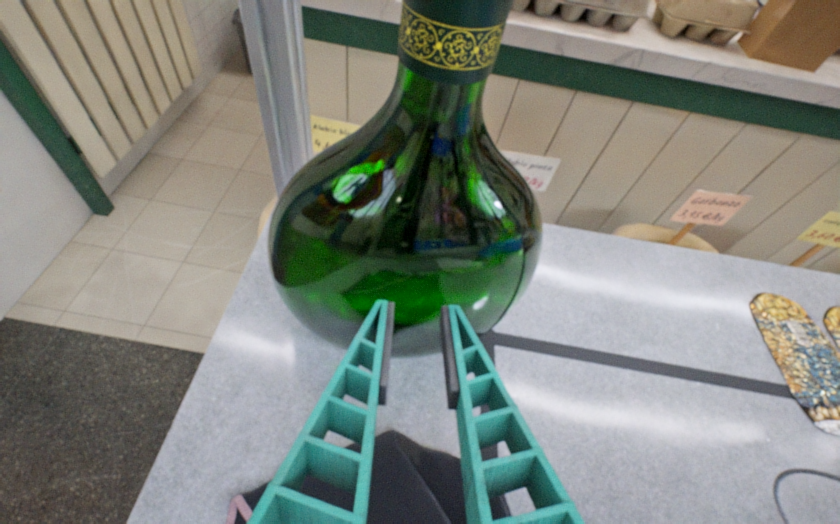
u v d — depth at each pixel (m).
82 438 1.018
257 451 0.242
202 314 1.263
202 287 1.321
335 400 0.078
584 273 0.361
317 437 0.076
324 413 0.077
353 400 0.268
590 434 0.273
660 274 0.372
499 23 0.129
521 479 0.072
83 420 1.043
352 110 0.920
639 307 0.345
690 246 0.920
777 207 0.968
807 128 0.786
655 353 0.319
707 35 0.762
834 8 0.640
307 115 0.318
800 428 0.295
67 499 0.939
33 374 1.096
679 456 0.272
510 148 0.942
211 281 1.338
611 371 0.304
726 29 0.705
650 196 0.996
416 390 0.277
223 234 1.463
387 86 0.861
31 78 1.132
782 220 0.998
